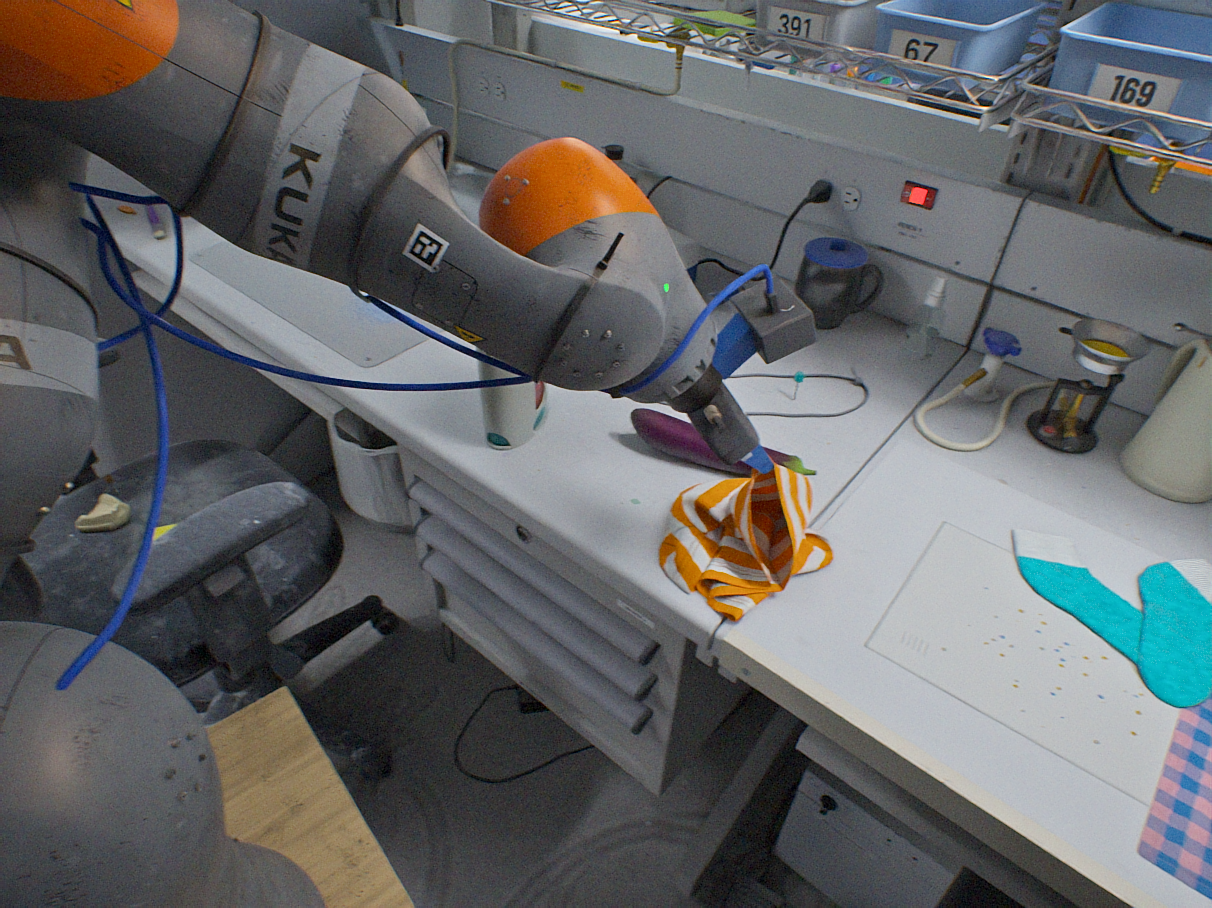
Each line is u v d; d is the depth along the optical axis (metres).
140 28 0.390
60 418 0.405
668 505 0.878
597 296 0.484
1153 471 0.902
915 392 1.056
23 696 0.364
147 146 0.415
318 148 0.441
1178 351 0.914
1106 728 0.671
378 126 0.453
